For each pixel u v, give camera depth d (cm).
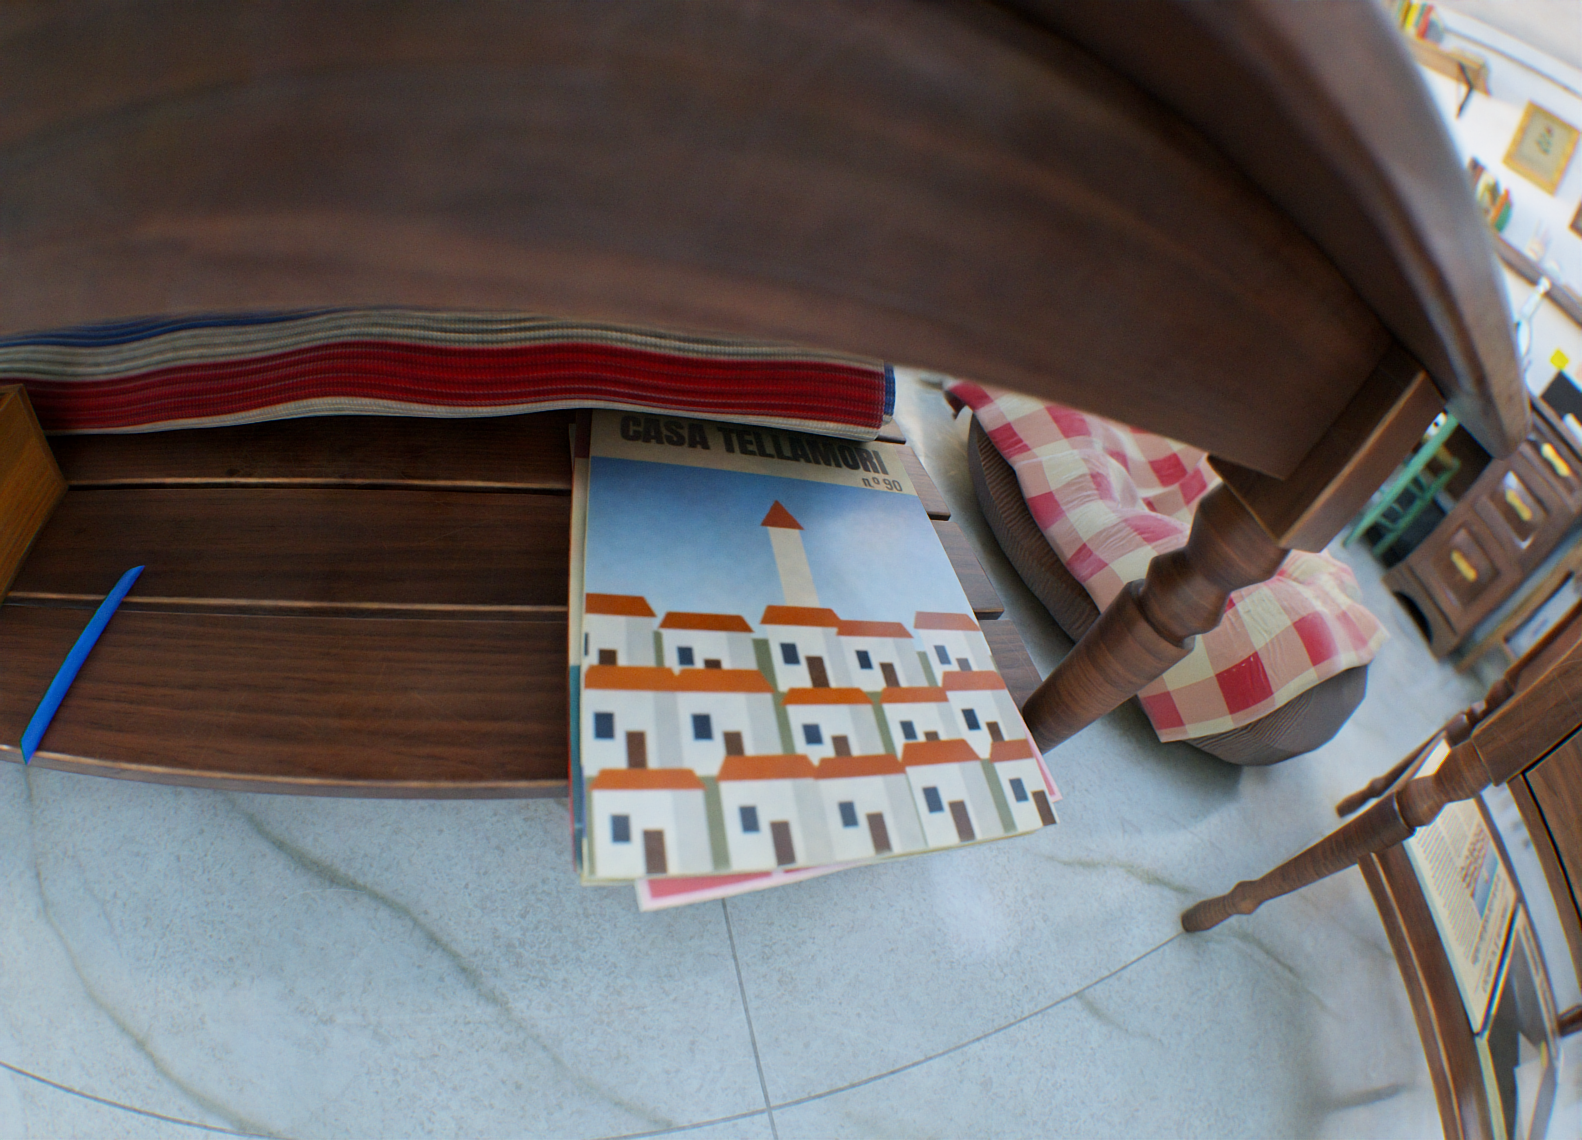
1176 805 48.1
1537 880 58.8
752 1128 25.1
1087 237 9.5
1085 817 44.8
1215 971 36.8
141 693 18.6
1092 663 27.4
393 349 30.2
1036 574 56.7
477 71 5.9
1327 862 28.4
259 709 20.6
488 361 31.5
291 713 21.1
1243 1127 26.9
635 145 7.2
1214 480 65.8
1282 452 16.0
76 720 16.4
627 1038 27.1
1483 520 92.6
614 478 32.3
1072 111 7.5
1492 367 7.5
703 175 7.8
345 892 27.4
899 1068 29.0
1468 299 5.8
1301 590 42.6
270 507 27.2
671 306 9.4
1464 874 25.7
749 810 22.1
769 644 27.7
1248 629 41.9
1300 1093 28.7
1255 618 41.8
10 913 16.0
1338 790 56.7
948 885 38.2
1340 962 38.8
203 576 23.3
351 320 30.3
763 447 38.1
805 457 38.6
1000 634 36.5
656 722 23.5
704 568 29.8
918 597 32.7
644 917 32.1
